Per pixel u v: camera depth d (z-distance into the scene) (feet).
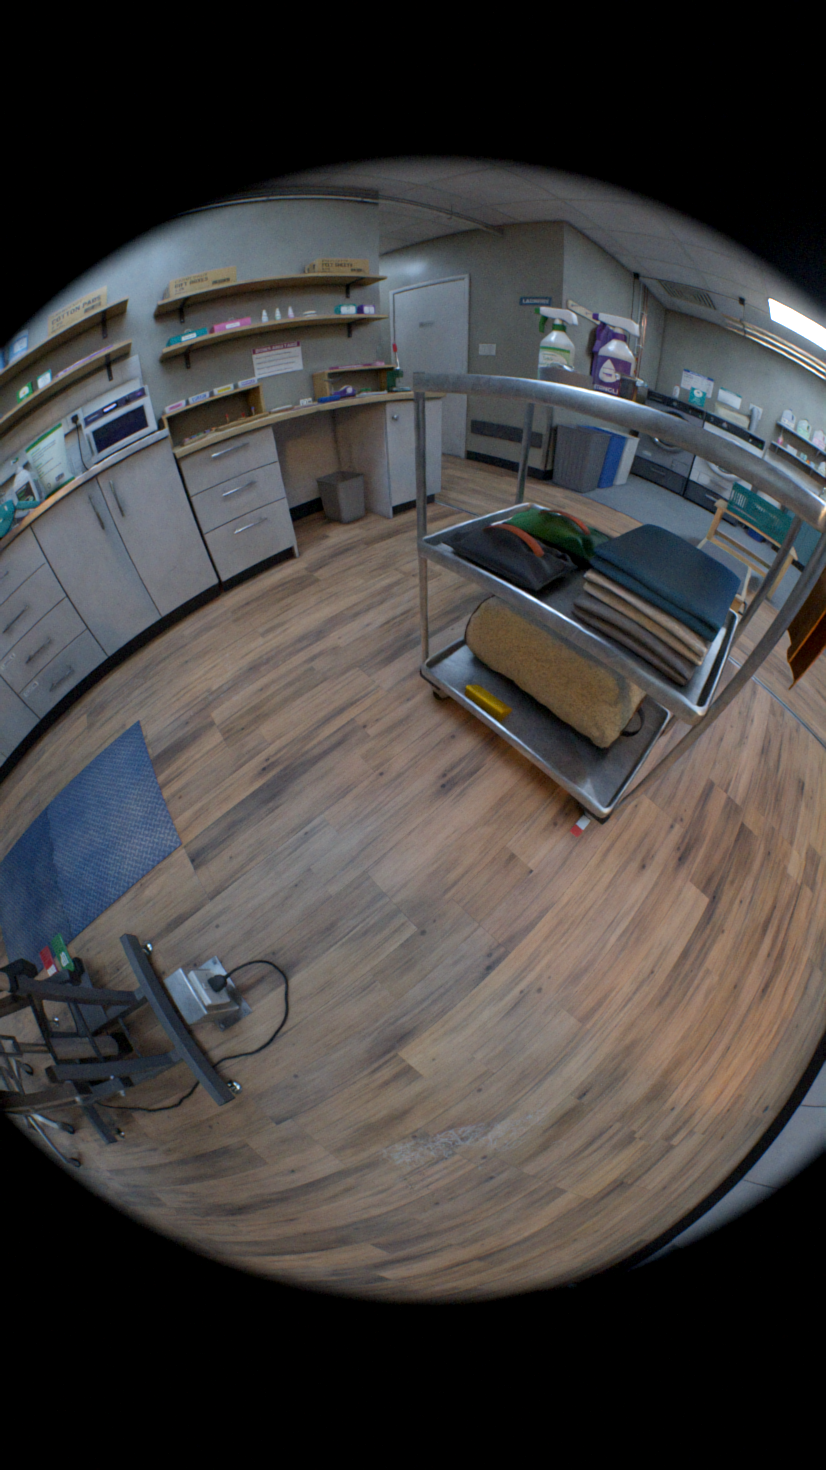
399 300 5.541
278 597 4.770
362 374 4.803
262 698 3.669
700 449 0.701
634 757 2.732
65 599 2.745
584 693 2.474
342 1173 1.095
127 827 2.706
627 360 1.065
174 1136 0.944
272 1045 1.796
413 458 5.477
